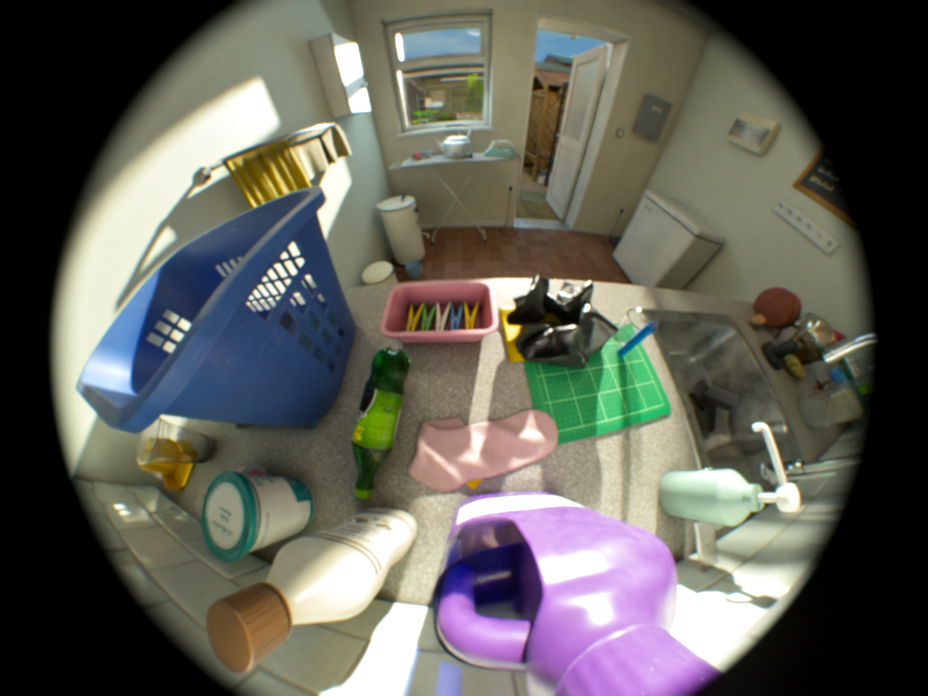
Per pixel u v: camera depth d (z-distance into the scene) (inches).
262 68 11.37
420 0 19.10
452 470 10.41
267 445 11.11
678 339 18.25
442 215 86.80
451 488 10.08
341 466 10.72
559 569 2.71
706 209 39.99
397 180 71.00
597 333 12.65
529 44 29.45
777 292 12.42
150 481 7.23
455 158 55.67
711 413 15.26
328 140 28.83
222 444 10.79
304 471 10.40
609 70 33.67
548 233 88.41
